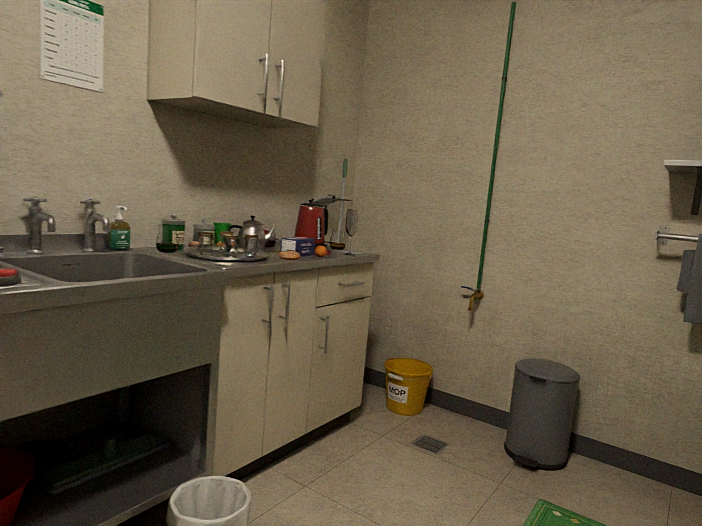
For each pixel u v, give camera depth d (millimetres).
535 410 2324
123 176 1950
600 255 2411
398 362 2980
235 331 1825
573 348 2506
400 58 2963
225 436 1862
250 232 2266
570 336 2510
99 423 2020
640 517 2039
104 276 1835
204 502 1574
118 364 1390
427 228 2927
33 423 1813
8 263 1579
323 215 2510
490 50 2656
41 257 1655
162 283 1458
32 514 1455
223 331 1778
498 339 2723
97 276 1814
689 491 2264
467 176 2769
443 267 2883
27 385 1205
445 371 2915
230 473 1999
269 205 2616
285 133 2635
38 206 1663
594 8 2366
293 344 2106
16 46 1603
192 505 1559
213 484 1596
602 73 2361
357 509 1926
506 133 2633
